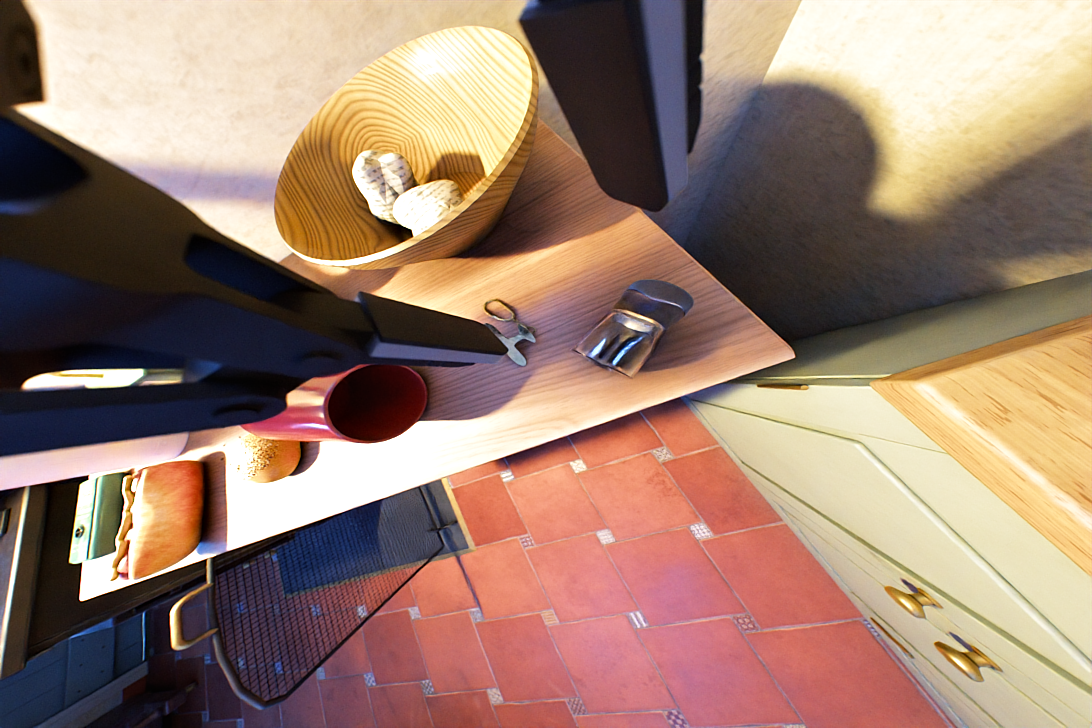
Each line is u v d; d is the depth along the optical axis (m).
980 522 0.150
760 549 0.704
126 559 0.239
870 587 0.406
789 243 0.474
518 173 0.148
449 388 0.210
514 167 0.140
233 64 0.186
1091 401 0.106
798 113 0.341
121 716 1.219
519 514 0.935
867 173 0.321
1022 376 0.113
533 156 0.226
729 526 0.734
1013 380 0.114
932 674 0.419
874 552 0.304
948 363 0.131
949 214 0.286
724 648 0.691
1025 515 0.120
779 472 0.421
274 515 0.250
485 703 0.857
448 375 0.213
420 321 0.057
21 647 0.437
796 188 0.403
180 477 0.274
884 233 0.346
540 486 0.928
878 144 0.297
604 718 0.747
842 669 0.617
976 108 0.231
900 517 0.217
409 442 0.214
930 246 0.316
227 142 0.223
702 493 0.769
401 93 0.205
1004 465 0.114
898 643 0.463
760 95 0.364
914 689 0.577
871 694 0.596
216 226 0.281
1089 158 0.204
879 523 0.253
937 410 0.123
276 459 0.230
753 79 0.344
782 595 0.674
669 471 0.807
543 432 0.178
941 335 0.199
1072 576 0.125
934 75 0.239
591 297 0.185
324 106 0.204
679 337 0.161
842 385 0.175
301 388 0.152
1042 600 0.148
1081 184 0.214
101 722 1.232
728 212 0.548
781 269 0.527
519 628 0.864
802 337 0.575
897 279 0.367
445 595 0.969
